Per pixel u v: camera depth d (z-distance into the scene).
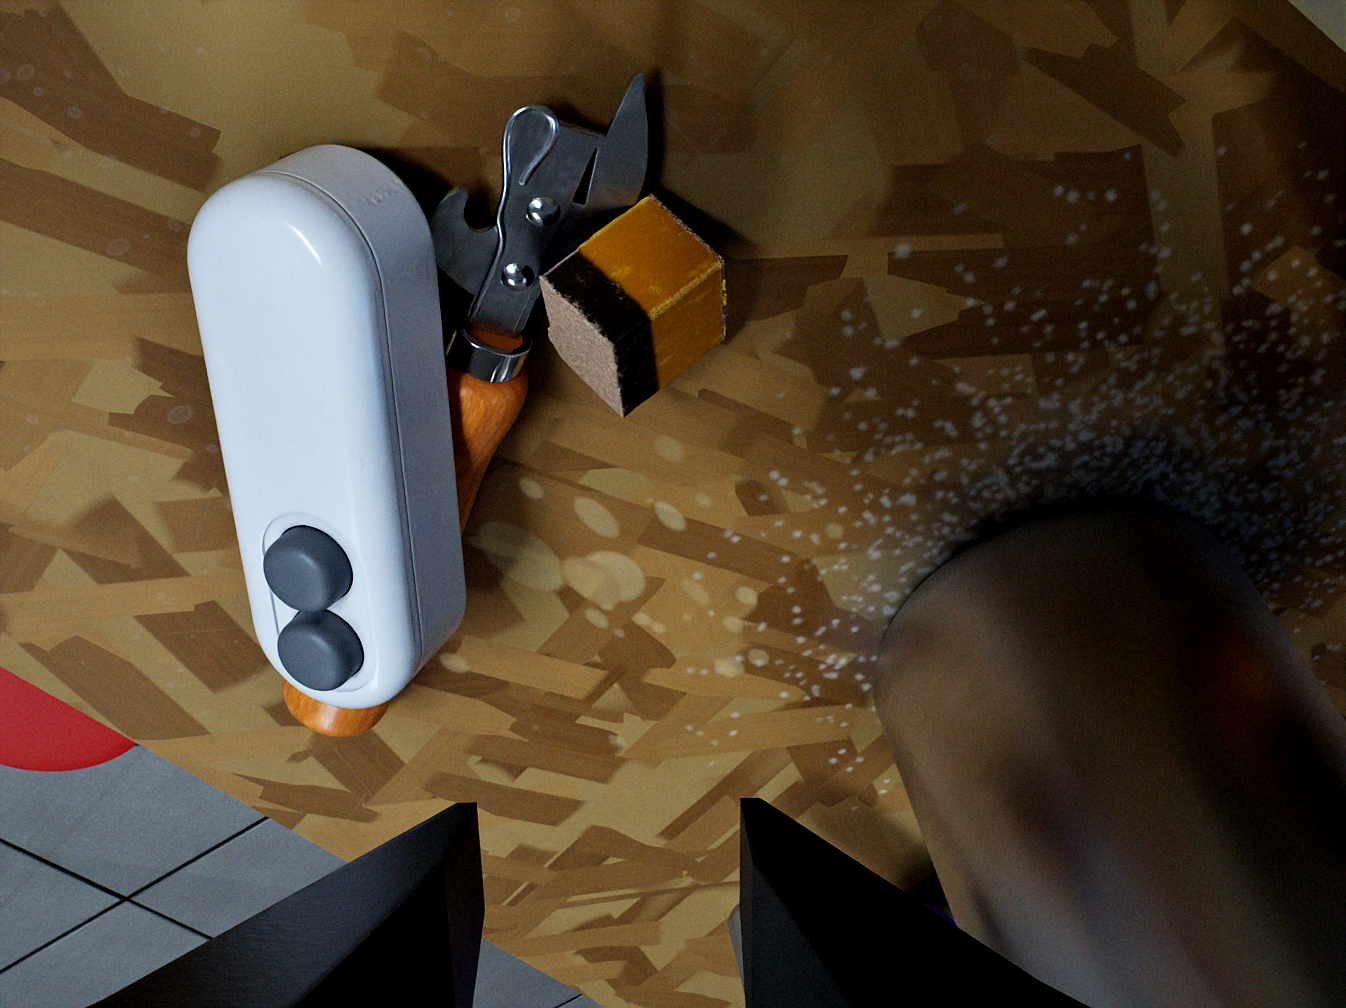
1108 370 0.319
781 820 0.100
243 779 0.355
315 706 0.309
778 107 0.257
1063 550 0.329
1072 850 0.285
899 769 0.354
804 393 0.305
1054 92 0.267
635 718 0.370
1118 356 0.316
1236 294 0.311
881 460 0.324
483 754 0.368
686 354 0.265
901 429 0.318
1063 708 0.303
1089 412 0.327
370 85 0.239
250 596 0.263
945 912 0.475
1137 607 0.314
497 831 0.392
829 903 0.082
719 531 0.329
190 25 0.226
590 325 0.242
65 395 0.268
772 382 0.301
